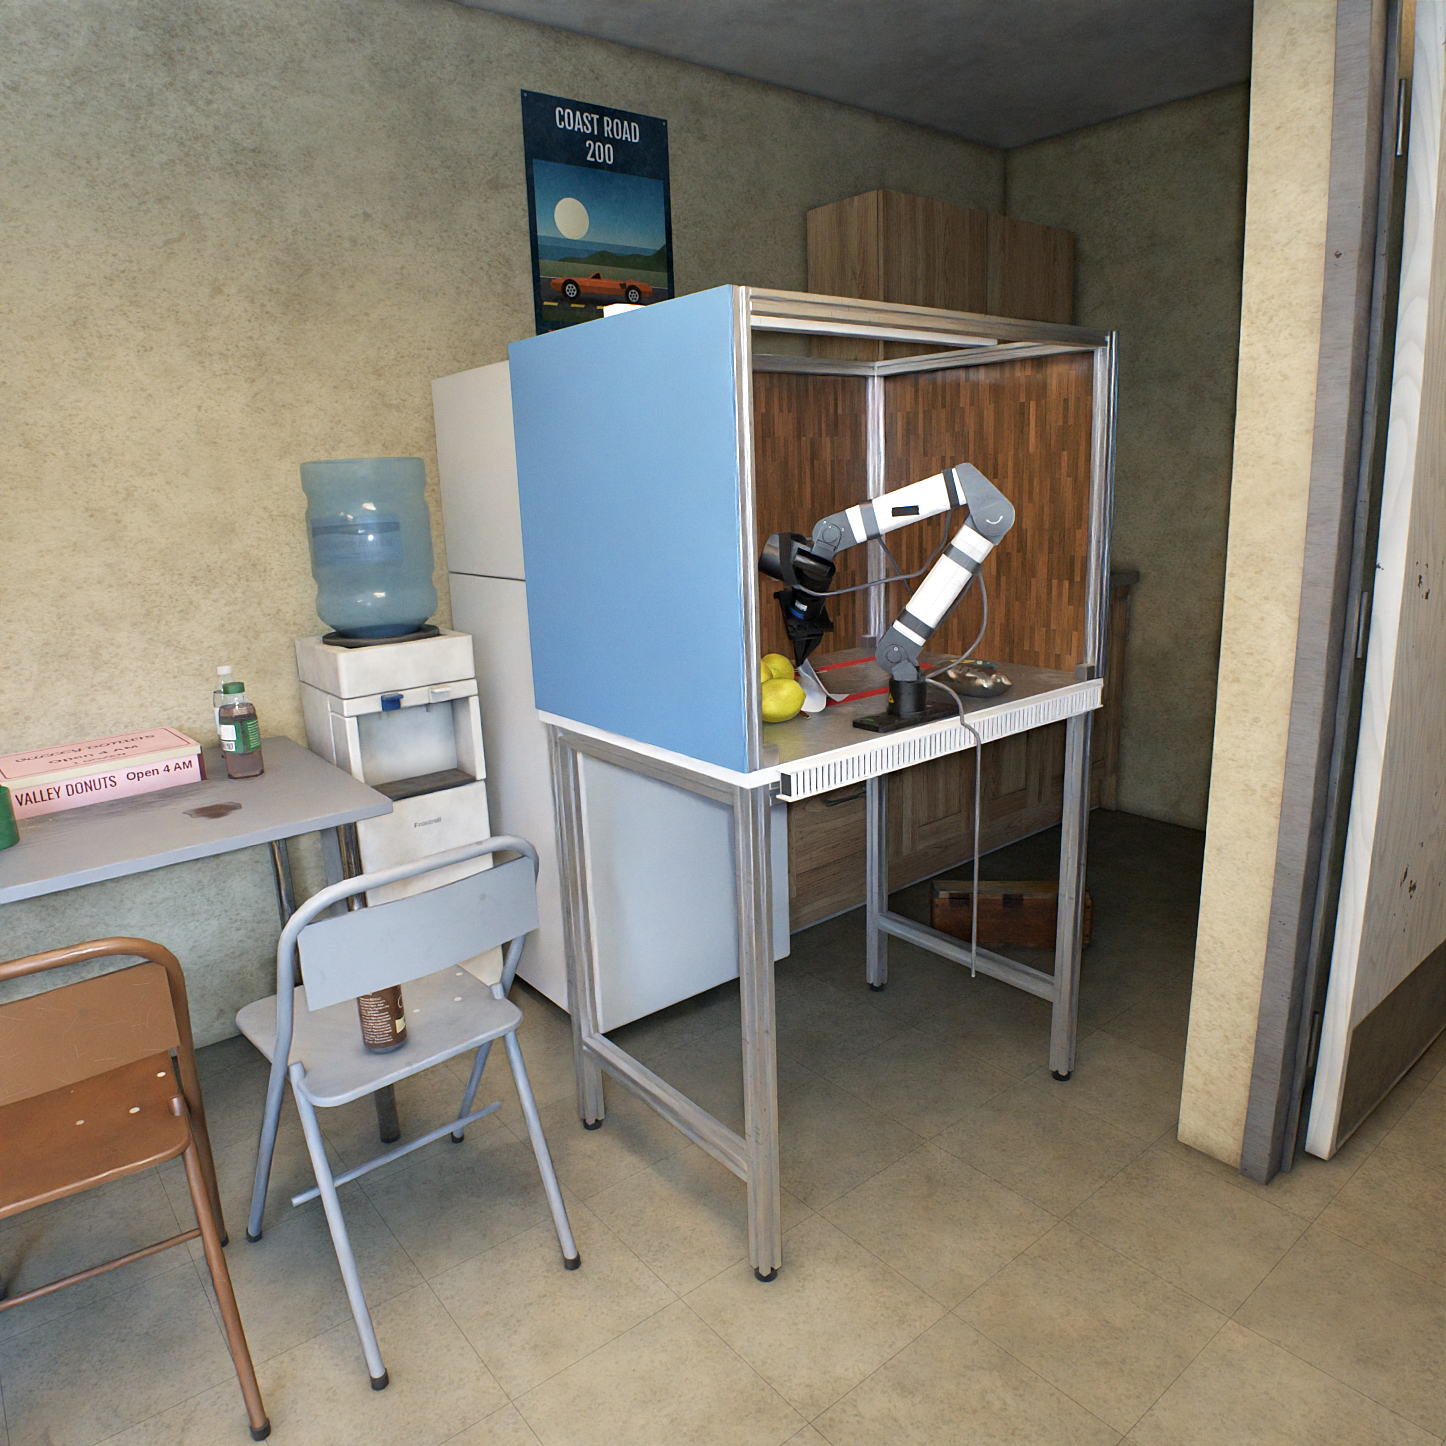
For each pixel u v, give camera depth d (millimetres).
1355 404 1495
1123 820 3714
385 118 2322
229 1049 2385
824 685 1971
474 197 2487
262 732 2378
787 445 2146
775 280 3120
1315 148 1457
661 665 1522
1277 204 1514
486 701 2499
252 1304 1611
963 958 2312
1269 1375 1406
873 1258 1679
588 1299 1613
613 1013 2347
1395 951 1881
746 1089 1570
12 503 1991
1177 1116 2010
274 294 2238
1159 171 3273
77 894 2178
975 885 1616
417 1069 1494
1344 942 1752
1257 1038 1764
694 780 1549
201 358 2167
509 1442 1360
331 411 2360
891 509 1584
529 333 2641
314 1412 1410
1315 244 1483
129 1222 1802
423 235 2425
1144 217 3343
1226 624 1699
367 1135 2051
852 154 3233
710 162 2902
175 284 2111
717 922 2507
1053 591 2015
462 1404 1422
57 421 2017
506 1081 2231
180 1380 1463
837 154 3194
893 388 2240
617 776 2248
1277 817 1686
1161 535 3505
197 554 2227
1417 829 1843
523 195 2566
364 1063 1496
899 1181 1865
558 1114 2106
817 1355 1490
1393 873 1791
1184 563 3458
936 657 2219
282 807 1843
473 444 2318
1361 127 1394
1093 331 1764
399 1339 1540
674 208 2852
